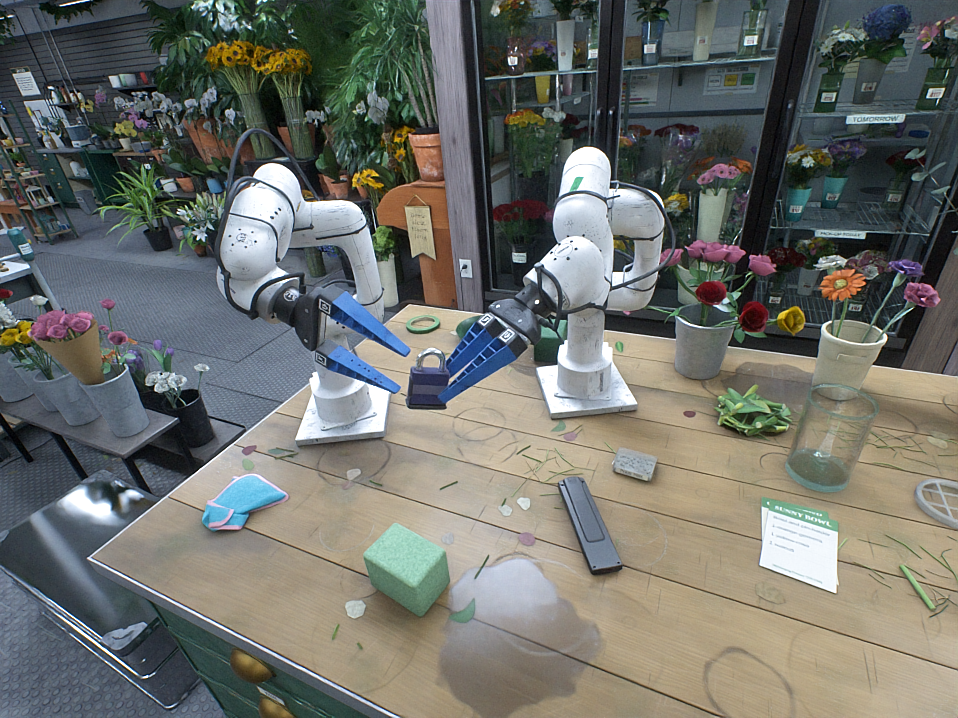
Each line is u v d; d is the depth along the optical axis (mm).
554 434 1088
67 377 2067
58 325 1790
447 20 2623
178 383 2199
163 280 4851
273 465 1072
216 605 796
